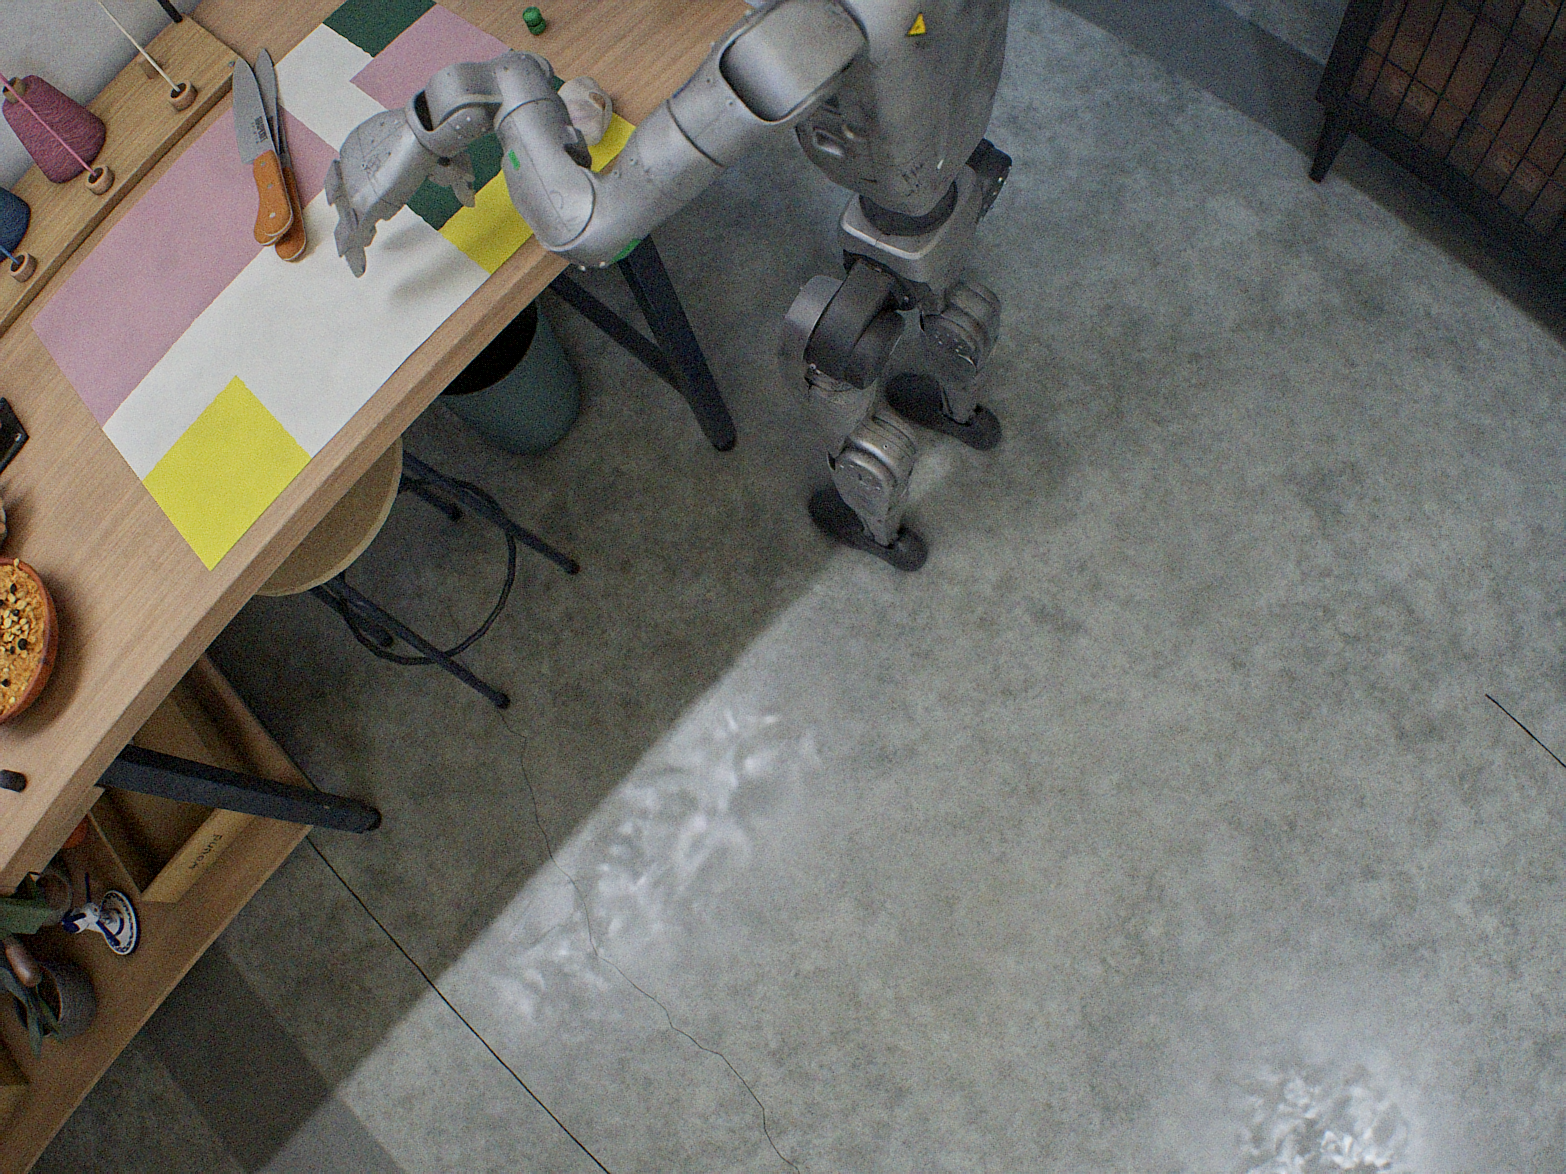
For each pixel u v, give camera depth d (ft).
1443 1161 4.519
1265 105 6.214
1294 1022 4.855
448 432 6.368
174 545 3.162
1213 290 5.925
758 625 5.779
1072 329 5.979
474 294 3.232
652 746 5.686
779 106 2.347
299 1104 5.417
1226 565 5.506
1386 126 5.117
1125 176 6.200
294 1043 5.514
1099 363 5.902
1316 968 4.908
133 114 3.683
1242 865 5.100
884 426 4.577
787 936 5.331
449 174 2.935
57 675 3.110
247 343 3.321
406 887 5.666
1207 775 5.242
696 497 6.024
